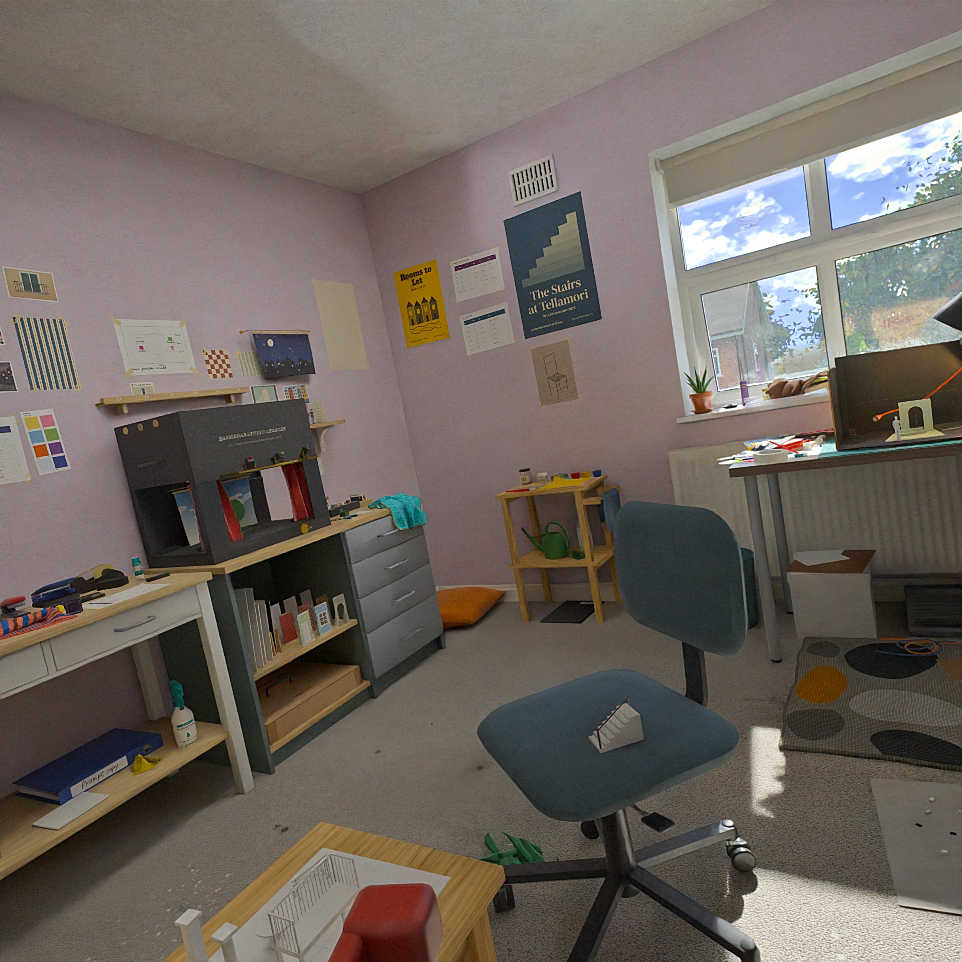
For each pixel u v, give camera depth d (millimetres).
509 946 1362
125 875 1859
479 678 2725
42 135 2312
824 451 2245
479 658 2944
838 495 2699
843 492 2683
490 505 3669
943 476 2507
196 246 2780
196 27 2064
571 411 3312
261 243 3076
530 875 1399
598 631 3000
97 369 2382
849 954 1213
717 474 2926
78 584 2143
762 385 3139
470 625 3422
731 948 1156
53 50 2059
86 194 2416
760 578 2346
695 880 1444
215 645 2121
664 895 1267
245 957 847
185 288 2715
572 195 3097
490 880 898
